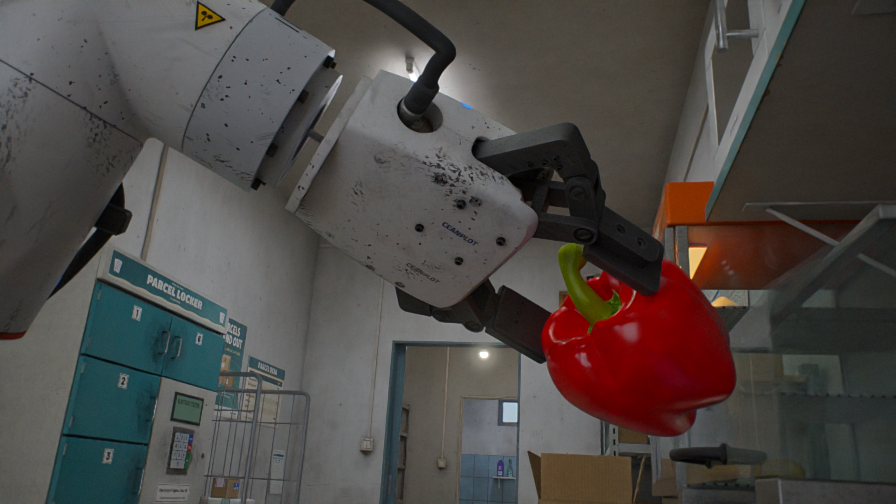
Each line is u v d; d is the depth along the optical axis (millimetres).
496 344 5299
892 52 645
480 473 9629
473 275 346
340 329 5567
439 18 3131
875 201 950
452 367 8474
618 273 321
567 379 340
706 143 3042
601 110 3796
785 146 823
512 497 9453
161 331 2866
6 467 2336
